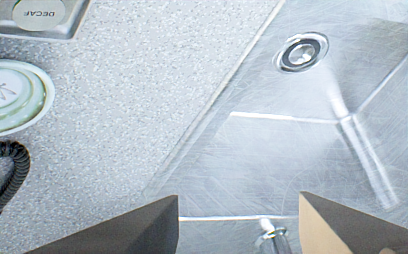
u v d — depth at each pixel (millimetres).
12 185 687
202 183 941
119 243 117
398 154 1121
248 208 956
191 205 905
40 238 798
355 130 1184
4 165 684
